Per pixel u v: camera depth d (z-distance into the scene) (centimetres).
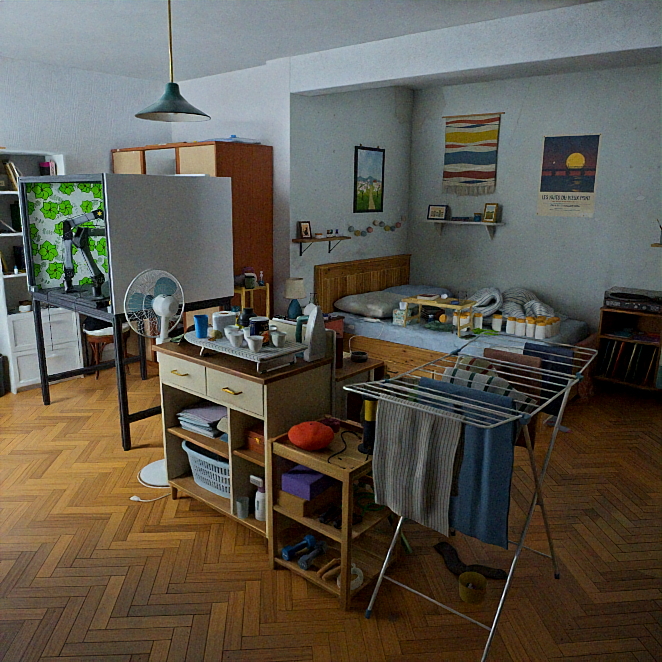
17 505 294.2
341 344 283.2
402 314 469.8
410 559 256.2
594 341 459.7
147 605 224.4
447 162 562.8
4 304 439.4
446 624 216.7
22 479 321.2
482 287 564.6
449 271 585.0
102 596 228.8
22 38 388.0
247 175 452.7
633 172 461.0
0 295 440.7
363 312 496.6
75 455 352.3
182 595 230.6
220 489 291.5
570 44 312.2
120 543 264.4
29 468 334.3
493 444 194.9
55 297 388.1
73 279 438.5
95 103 503.0
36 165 470.9
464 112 544.8
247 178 453.2
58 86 476.1
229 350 244.1
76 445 366.2
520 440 240.5
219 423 279.1
